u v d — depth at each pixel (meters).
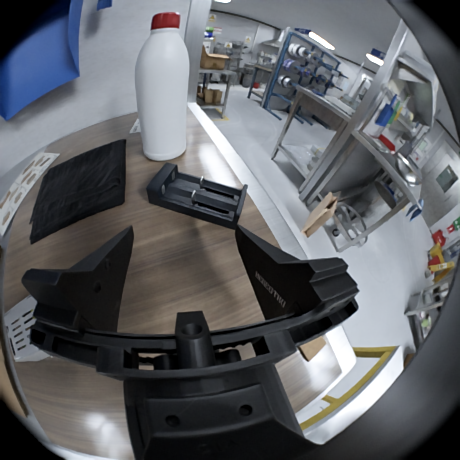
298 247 0.189
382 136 0.840
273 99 2.549
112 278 0.075
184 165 0.219
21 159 0.159
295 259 0.089
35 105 0.103
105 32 0.089
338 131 0.884
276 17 1.541
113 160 0.185
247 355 0.117
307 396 0.096
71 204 0.144
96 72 0.164
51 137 0.204
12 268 0.075
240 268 0.160
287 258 0.089
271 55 3.251
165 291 0.134
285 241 0.190
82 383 0.059
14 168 0.143
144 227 0.160
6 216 0.095
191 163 0.224
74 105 0.193
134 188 0.183
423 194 2.389
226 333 0.060
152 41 0.077
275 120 2.419
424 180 2.251
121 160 0.187
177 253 0.155
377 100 0.538
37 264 0.099
